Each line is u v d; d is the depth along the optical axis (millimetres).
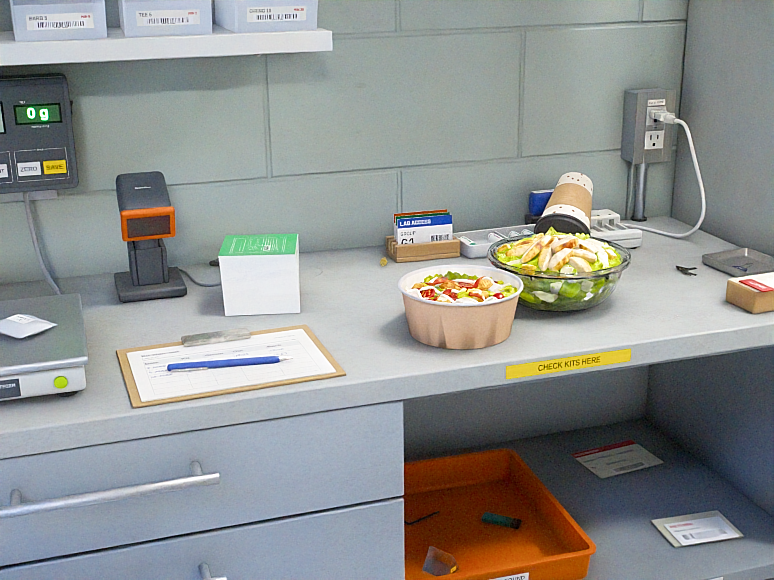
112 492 1027
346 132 1543
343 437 1132
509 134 1626
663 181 1740
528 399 1775
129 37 1229
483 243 1597
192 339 1203
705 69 1621
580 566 1382
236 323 1285
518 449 1755
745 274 1409
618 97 1665
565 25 1598
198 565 1126
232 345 1203
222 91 1468
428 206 1621
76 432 1032
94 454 1049
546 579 1374
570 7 1592
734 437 1612
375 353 1186
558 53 1609
